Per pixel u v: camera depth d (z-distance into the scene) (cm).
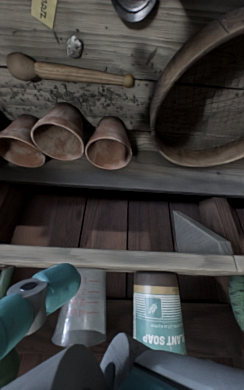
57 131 39.7
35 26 25.2
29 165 42.0
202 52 22.5
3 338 6.4
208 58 28.1
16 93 34.5
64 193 52.4
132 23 24.5
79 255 18.0
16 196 44.9
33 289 8.5
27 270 40.7
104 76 29.2
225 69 29.4
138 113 37.7
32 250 17.9
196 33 25.0
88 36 26.0
